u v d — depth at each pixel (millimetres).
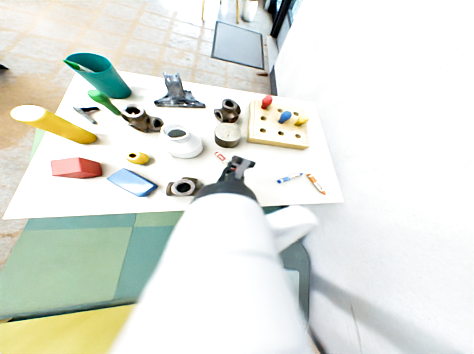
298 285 446
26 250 536
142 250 619
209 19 1344
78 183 249
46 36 873
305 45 731
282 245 108
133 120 272
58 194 237
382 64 365
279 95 1016
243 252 52
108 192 255
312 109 476
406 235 294
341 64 494
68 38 906
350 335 390
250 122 353
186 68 1057
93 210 241
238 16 1370
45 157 251
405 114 311
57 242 564
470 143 228
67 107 290
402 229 301
